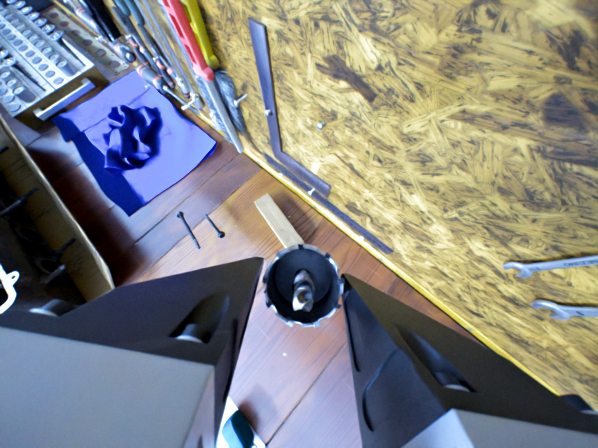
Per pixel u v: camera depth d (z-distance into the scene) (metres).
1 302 0.296
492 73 0.106
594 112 0.092
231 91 0.304
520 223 0.152
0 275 0.285
